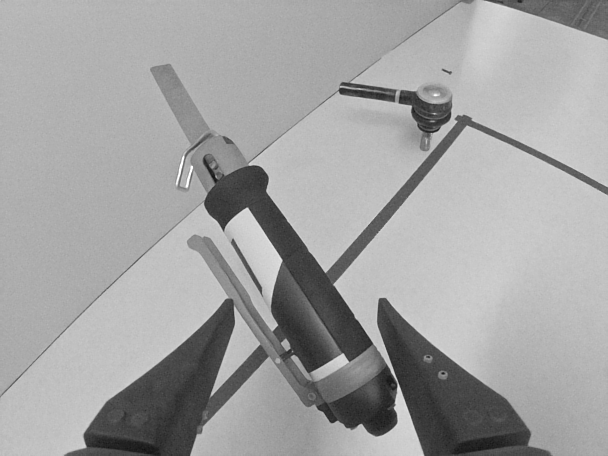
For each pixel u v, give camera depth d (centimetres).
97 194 33.2
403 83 56.2
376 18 54.1
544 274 33.8
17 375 33.9
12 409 31.9
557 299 31.9
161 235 43.5
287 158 49.0
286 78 46.2
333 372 12.3
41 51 22.1
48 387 33.3
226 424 29.8
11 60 20.6
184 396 8.2
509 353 29.9
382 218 40.9
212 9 32.1
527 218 38.0
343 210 42.4
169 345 35.1
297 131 52.2
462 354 30.7
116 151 32.6
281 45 42.1
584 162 41.7
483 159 44.2
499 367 29.3
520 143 45.1
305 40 44.8
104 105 29.0
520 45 60.9
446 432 6.9
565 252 34.7
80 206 32.2
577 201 38.3
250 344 34.2
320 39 46.9
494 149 45.0
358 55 56.1
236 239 14.4
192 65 34.2
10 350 31.9
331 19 46.2
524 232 37.1
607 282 31.7
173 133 37.0
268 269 13.6
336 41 49.8
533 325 30.9
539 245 35.8
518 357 29.5
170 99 18.1
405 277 36.2
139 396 7.6
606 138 43.7
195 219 44.8
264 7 36.7
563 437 24.4
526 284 33.5
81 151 29.5
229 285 14.9
